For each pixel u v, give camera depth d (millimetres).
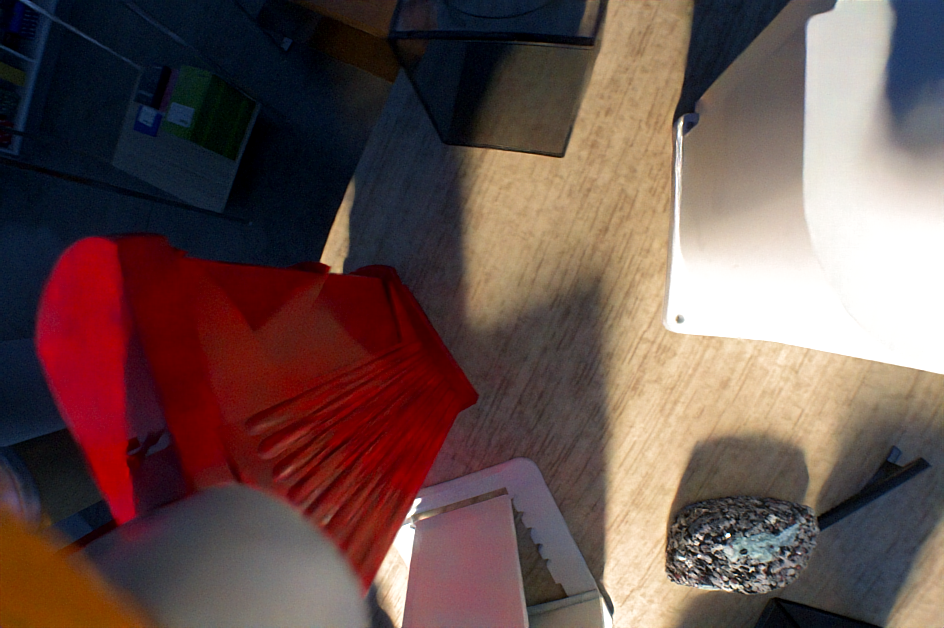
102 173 1523
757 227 89
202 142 974
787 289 85
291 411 64
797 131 72
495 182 160
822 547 136
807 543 119
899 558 128
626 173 147
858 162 66
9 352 1141
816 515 125
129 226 1487
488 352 166
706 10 134
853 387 130
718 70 135
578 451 159
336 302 110
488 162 160
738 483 143
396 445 91
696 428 147
